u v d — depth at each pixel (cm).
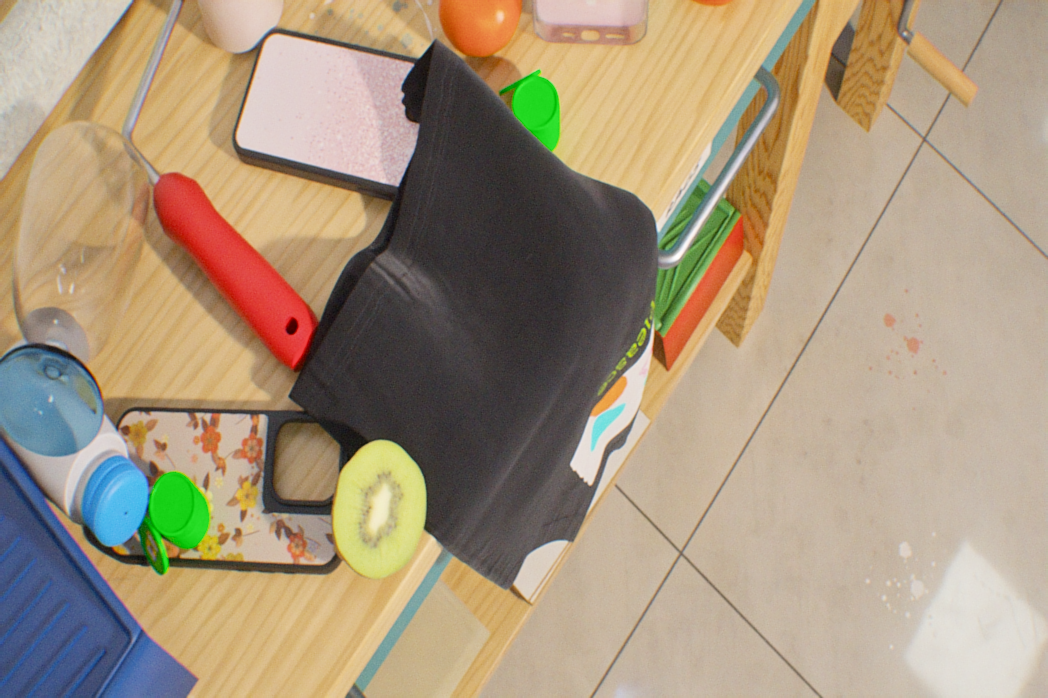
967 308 162.7
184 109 78.2
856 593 152.7
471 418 70.1
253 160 75.7
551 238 71.5
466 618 131.9
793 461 158.1
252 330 71.6
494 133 72.0
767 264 147.5
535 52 77.9
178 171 76.9
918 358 161.1
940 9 176.1
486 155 72.4
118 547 68.9
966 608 151.2
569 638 153.2
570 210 71.4
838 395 160.2
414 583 70.6
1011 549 153.0
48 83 75.3
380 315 69.7
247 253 71.7
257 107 76.5
